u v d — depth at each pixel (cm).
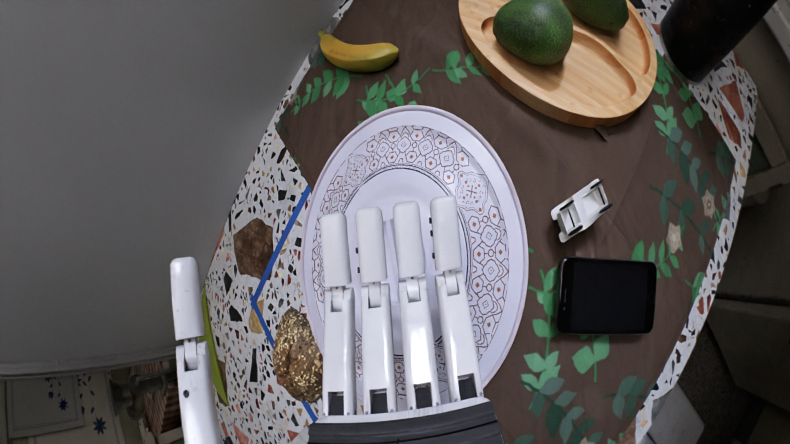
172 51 21.3
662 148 20.4
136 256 28.0
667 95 20.2
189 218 35.9
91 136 15.2
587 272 21.6
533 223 25.8
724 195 15.7
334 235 11.8
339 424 7.9
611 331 19.9
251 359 38.2
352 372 10.3
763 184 18.0
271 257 38.2
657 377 18.0
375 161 23.5
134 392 37.4
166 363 52.2
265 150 41.5
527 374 24.2
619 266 20.3
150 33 17.6
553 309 24.1
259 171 41.5
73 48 9.1
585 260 21.8
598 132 23.8
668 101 20.1
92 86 13.2
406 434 7.4
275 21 32.0
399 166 22.3
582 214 21.1
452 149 21.8
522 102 27.4
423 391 9.8
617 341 20.9
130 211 24.6
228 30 26.8
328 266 11.8
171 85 23.4
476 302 19.2
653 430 39.0
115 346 27.7
